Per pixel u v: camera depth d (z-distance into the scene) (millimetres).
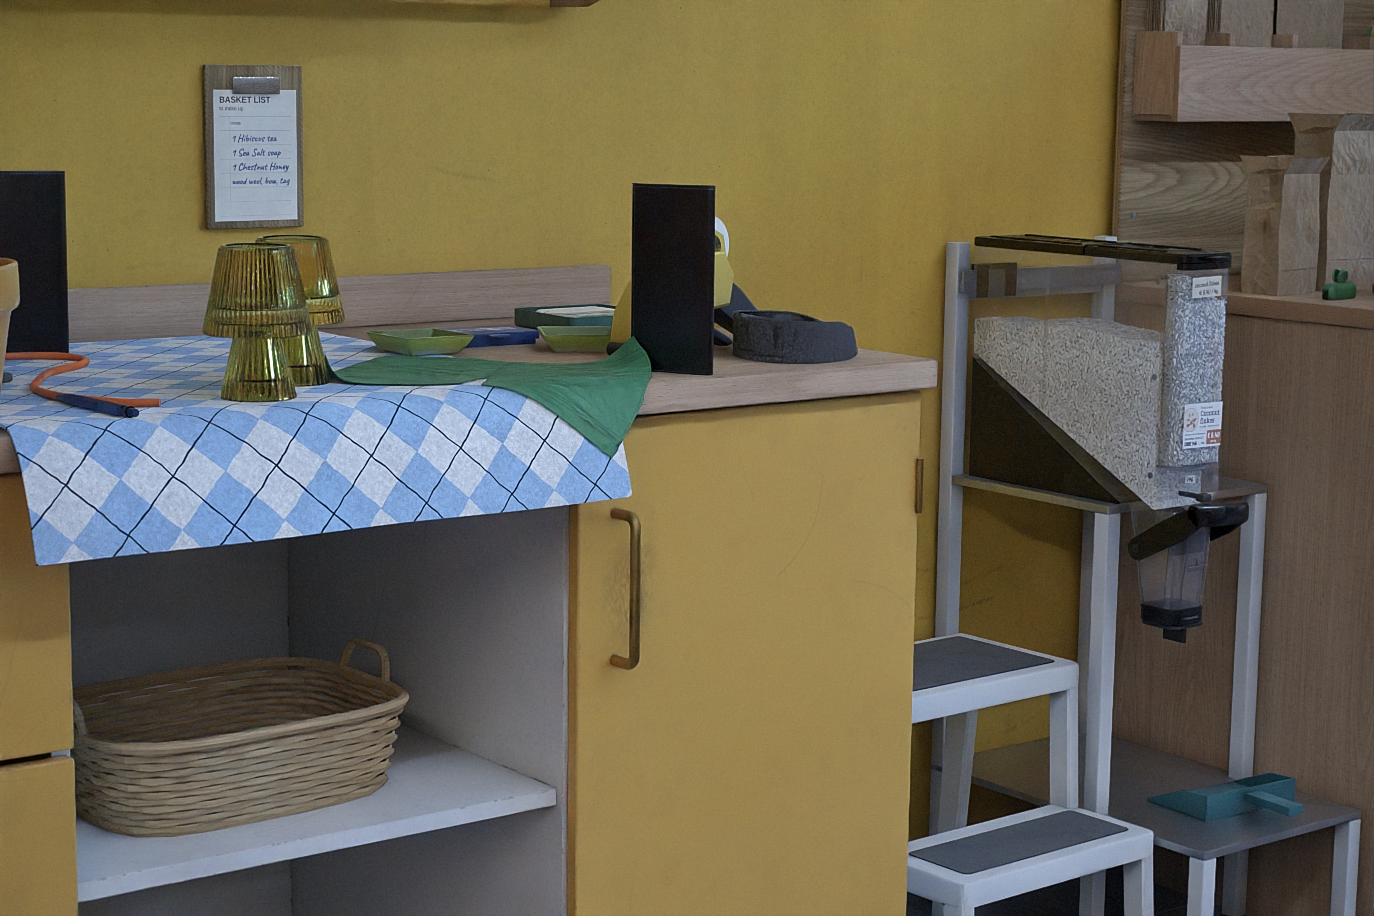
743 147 3270
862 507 2664
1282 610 3502
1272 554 3508
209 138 2792
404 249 2976
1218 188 3810
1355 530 3390
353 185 2922
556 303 3097
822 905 2706
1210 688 3621
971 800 3697
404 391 2309
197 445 2131
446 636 2646
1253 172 3515
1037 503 3699
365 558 2770
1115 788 3494
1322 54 3783
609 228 3155
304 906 2957
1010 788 3489
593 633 2466
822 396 2588
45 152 2686
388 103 2936
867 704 2708
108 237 2743
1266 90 3715
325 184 2899
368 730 2433
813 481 2617
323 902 2918
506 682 2559
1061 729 3351
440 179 2993
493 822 2602
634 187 2518
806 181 3343
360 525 2203
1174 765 3615
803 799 2668
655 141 3181
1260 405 3503
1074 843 3200
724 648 2573
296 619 2912
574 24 3082
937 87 3466
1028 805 3775
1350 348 3371
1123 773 3570
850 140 3381
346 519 2196
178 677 2563
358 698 2810
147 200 2766
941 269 3516
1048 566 3731
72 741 2139
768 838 2645
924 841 3206
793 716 2644
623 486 2382
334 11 2876
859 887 2737
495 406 2325
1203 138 3774
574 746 2476
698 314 2506
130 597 2800
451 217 3010
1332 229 3570
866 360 2660
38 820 2129
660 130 3184
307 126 2875
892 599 2709
